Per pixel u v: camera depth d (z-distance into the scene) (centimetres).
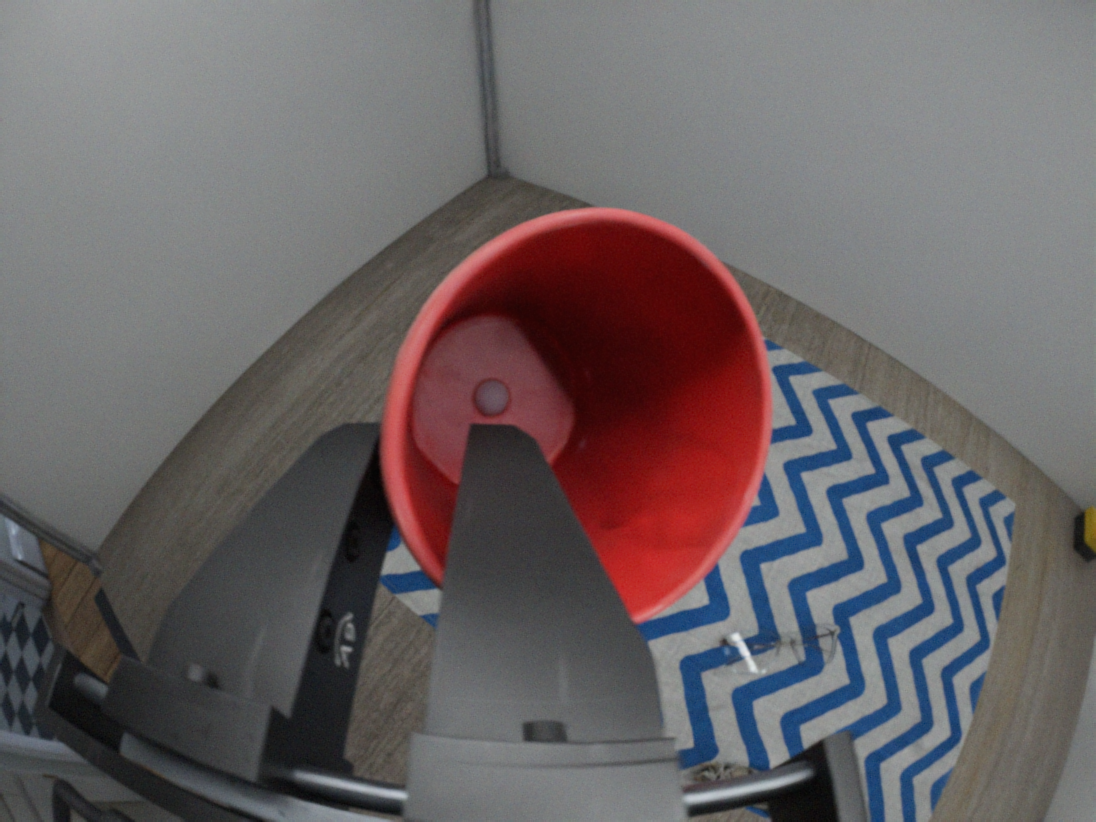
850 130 45.0
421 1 49.7
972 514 50.0
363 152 60.5
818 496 52.7
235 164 44.3
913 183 44.0
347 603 8.5
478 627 7.2
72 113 21.6
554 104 68.6
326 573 7.8
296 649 6.5
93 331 37.1
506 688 6.4
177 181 38.6
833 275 62.4
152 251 40.3
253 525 8.5
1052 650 36.8
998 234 39.1
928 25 27.3
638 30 50.8
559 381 20.4
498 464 10.2
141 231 37.6
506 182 85.8
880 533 49.7
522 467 10.1
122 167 31.1
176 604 6.8
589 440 20.0
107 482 45.9
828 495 52.7
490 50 64.7
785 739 38.2
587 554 8.4
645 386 17.5
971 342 52.1
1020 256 38.3
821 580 47.3
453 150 75.8
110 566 45.5
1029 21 16.6
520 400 19.6
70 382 36.2
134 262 38.7
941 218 44.3
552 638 7.1
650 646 44.6
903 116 38.6
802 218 59.2
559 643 7.0
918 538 49.0
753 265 70.8
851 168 48.8
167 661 5.8
